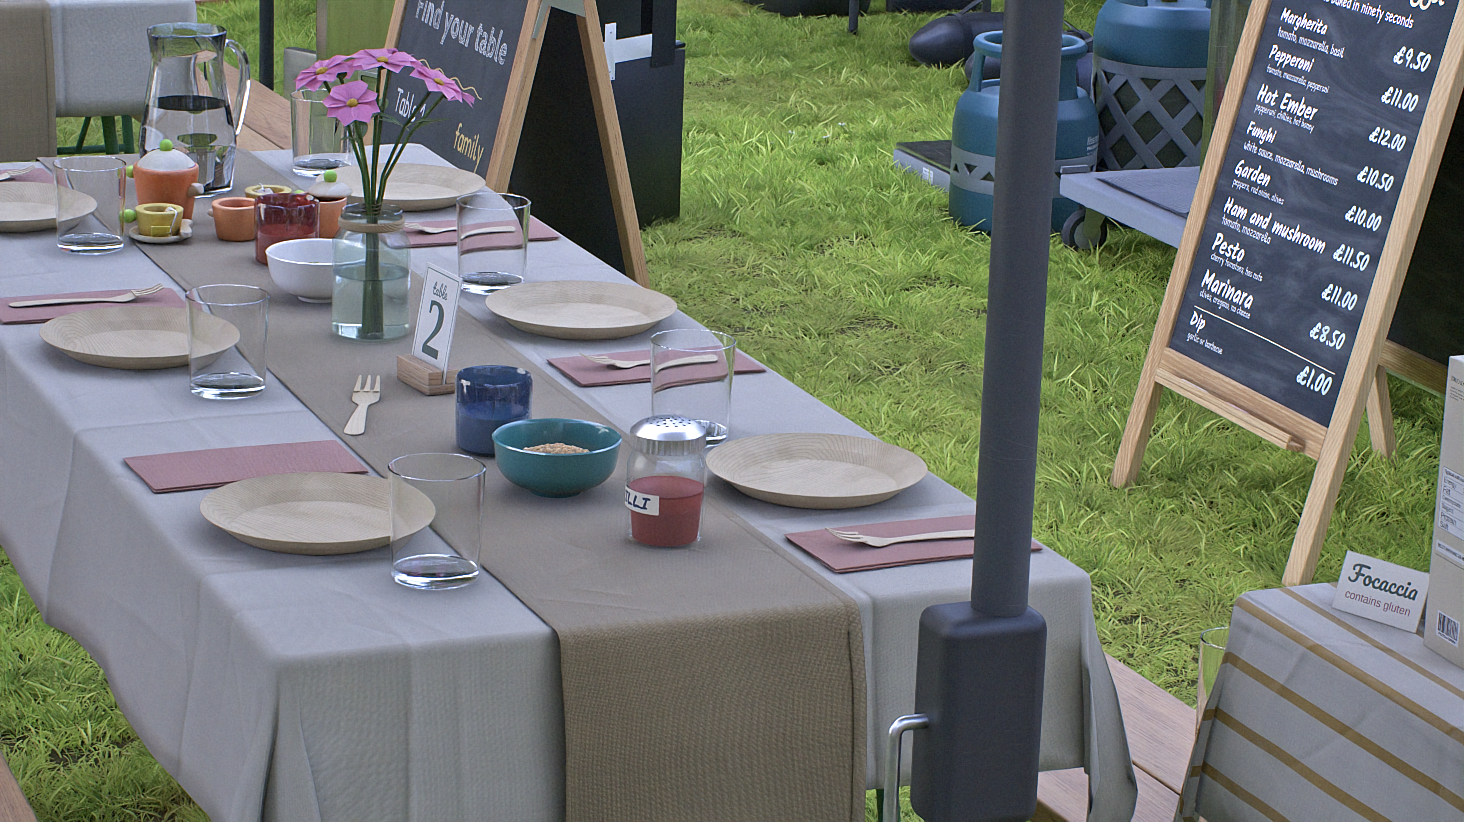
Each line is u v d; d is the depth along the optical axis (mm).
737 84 9213
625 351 3802
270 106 6464
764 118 8804
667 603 3038
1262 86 5856
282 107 6460
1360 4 5656
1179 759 3591
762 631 3026
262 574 3080
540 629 2973
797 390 3683
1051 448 6196
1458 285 5809
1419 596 3103
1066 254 7480
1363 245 5544
